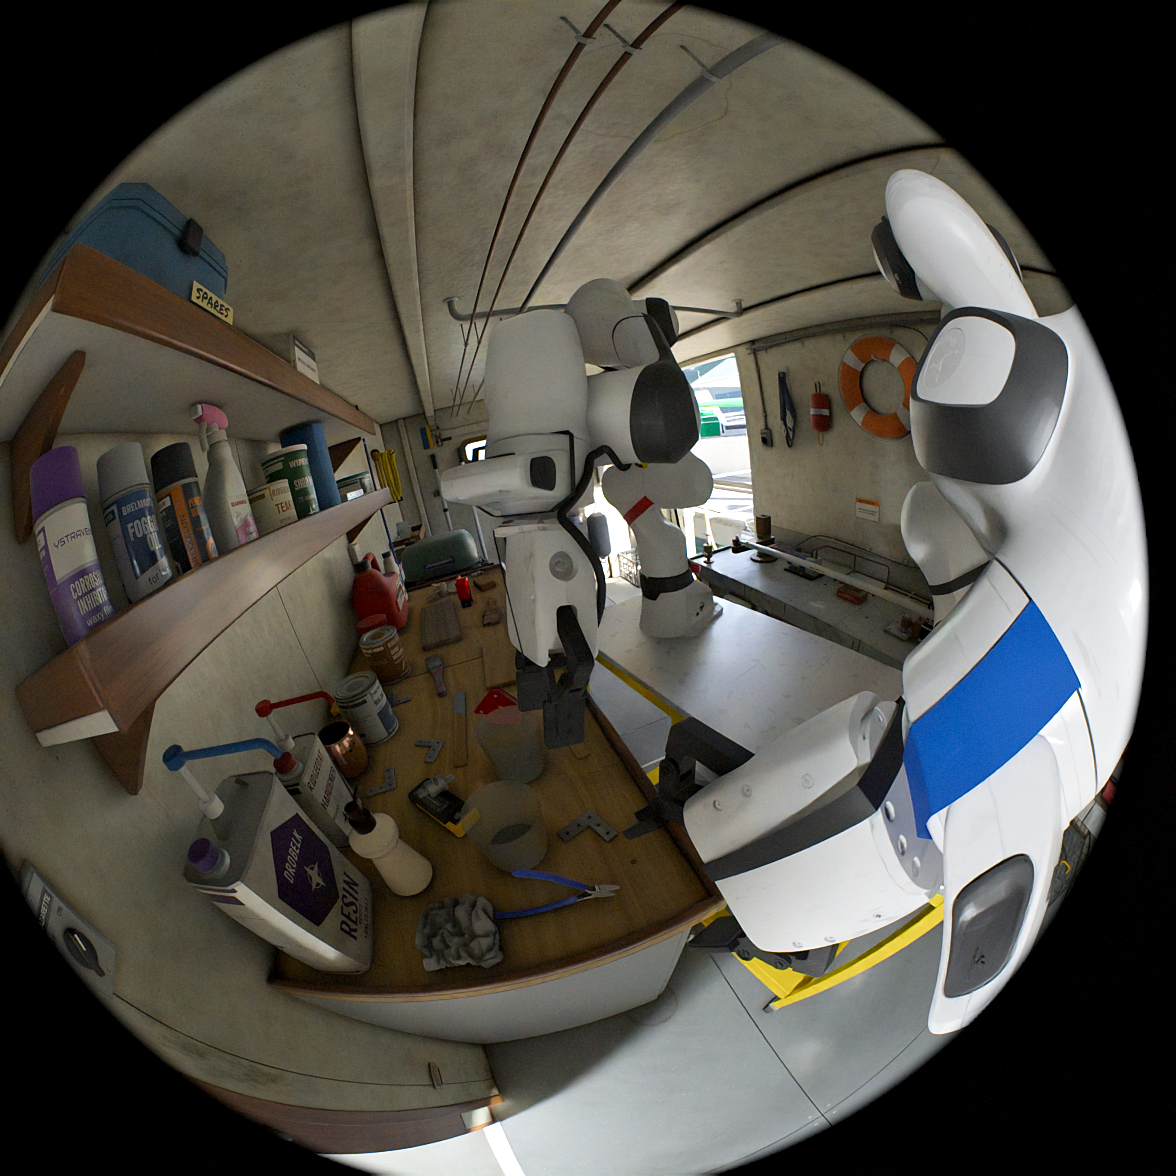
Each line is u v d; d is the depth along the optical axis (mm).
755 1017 454
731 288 984
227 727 424
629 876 380
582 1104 292
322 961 236
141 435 293
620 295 429
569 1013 428
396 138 198
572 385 261
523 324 250
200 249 175
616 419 309
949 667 54
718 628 814
